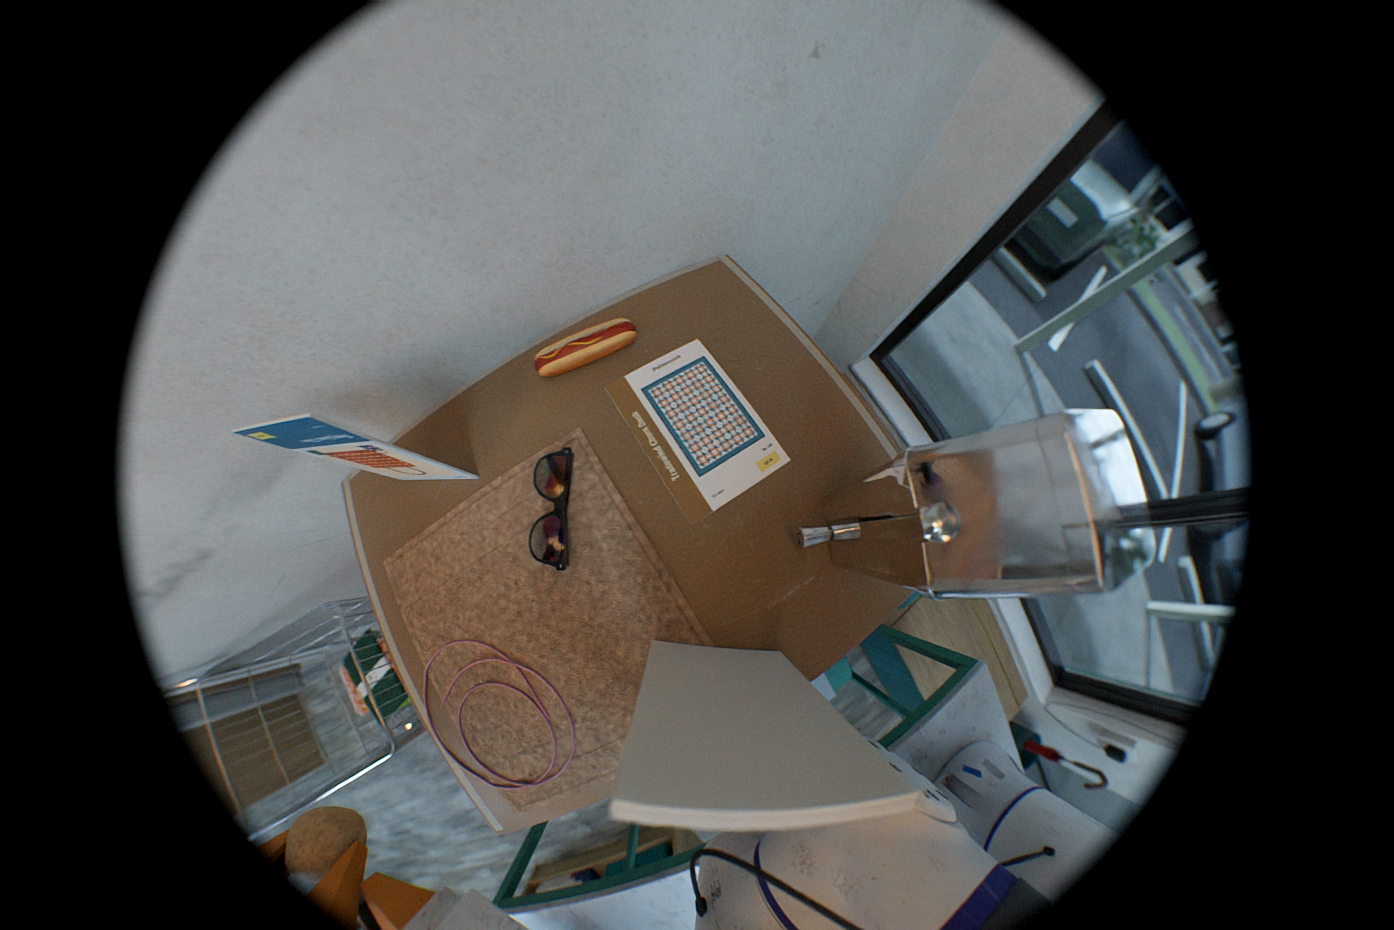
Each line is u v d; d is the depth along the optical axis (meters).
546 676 0.282
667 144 0.229
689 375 0.368
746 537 0.326
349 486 0.330
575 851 0.905
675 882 0.258
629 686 0.282
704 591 0.312
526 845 0.379
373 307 0.204
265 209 0.085
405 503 0.327
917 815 0.104
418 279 0.216
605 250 0.323
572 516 0.324
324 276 0.150
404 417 0.342
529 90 0.133
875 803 0.083
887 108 0.252
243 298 0.109
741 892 0.120
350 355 0.222
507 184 0.193
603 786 0.254
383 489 0.330
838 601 0.309
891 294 0.662
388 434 0.342
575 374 0.371
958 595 0.142
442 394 0.360
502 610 0.297
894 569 0.203
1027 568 0.100
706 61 0.159
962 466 0.138
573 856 0.896
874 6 0.121
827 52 0.168
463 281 0.250
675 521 0.329
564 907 0.235
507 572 0.307
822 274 0.648
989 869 0.063
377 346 0.238
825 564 0.320
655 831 0.934
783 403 0.365
